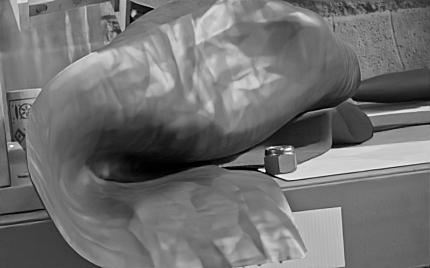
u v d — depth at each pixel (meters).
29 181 0.505
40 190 0.413
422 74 0.895
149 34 0.518
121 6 0.617
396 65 0.978
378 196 0.500
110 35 0.930
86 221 0.463
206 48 0.547
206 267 0.455
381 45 0.975
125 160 0.548
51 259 0.474
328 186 0.496
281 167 0.525
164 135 0.520
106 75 0.486
